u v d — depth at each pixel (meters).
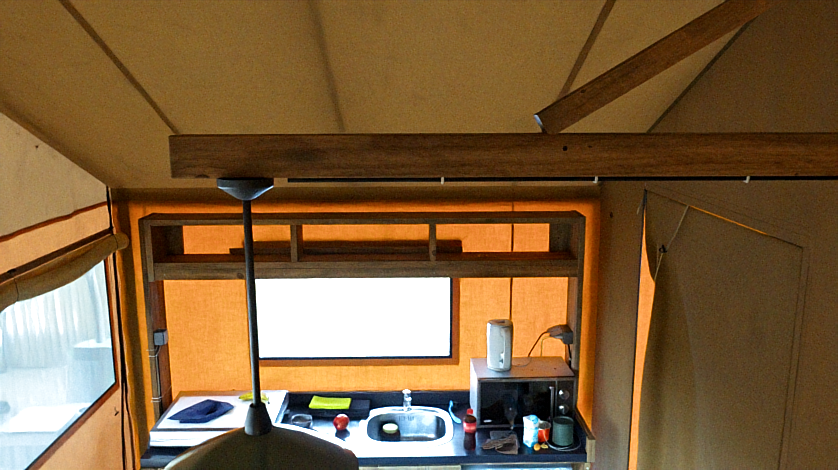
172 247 3.778
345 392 3.968
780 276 2.002
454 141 1.005
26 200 2.960
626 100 2.707
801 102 1.903
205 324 3.976
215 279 3.618
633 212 3.296
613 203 3.634
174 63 2.348
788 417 1.961
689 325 2.655
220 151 1.001
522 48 2.270
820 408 1.817
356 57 2.345
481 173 1.014
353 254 3.779
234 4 2.006
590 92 0.997
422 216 3.633
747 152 1.016
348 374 4.051
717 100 2.383
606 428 3.758
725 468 2.343
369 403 3.893
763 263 2.098
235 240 3.882
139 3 1.985
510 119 2.847
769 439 2.064
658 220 2.995
